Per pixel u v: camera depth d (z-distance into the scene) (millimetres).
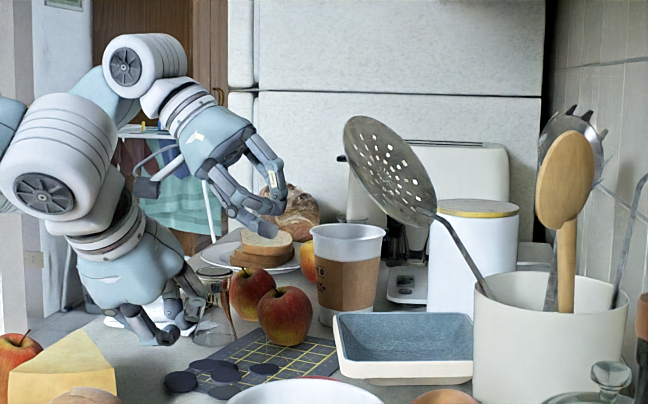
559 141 399
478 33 1341
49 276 3614
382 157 572
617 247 789
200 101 752
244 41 1416
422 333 795
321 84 1403
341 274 843
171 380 679
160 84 748
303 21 1391
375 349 774
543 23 1319
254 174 1464
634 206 517
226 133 733
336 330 749
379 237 848
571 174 409
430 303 850
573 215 434
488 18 1334
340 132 1411
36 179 473
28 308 3588
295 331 776
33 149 466
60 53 3621
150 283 567
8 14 2258
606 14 903
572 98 1162
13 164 466
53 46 3553
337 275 845
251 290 857
